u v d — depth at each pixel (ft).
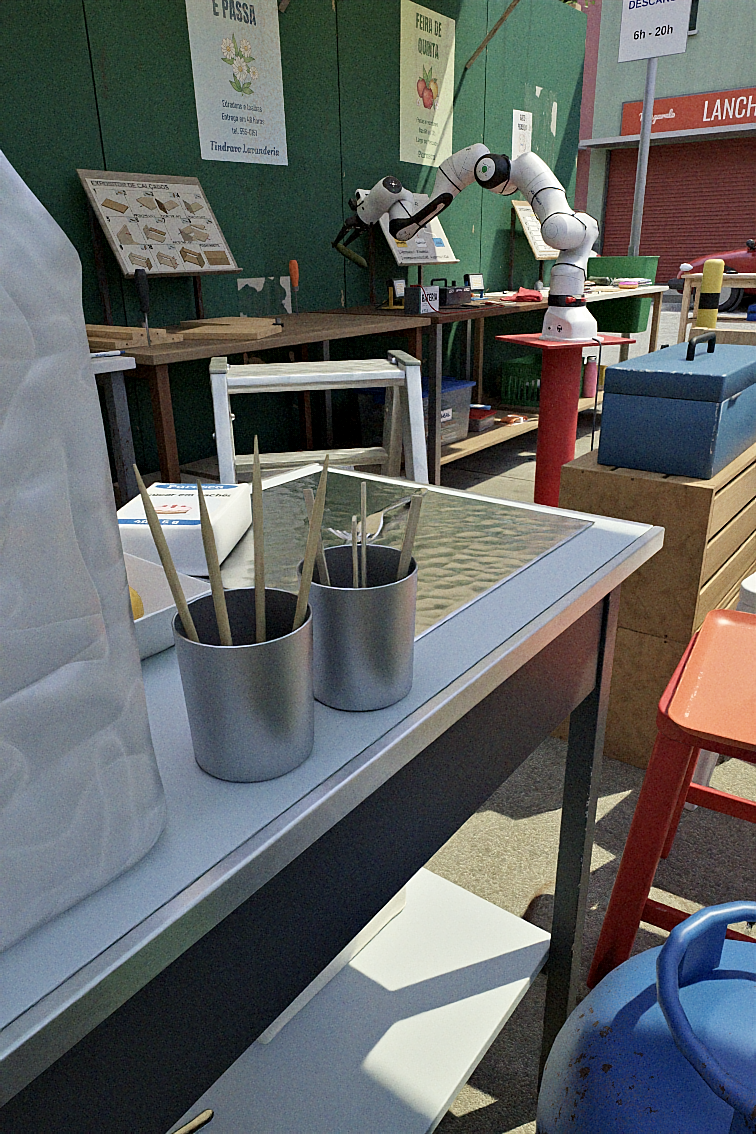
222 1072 1.290
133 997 1.084
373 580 1.513
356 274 11.089
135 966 0.938
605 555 2.094
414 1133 2.307
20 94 7.005
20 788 0.893
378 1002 2.710
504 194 8.792
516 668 1.653
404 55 10.886
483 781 1.881
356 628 1.328
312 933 1.417
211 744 1.201
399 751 1.333
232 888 1.053
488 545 2.168
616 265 15.552
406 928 3.004
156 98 8.061
